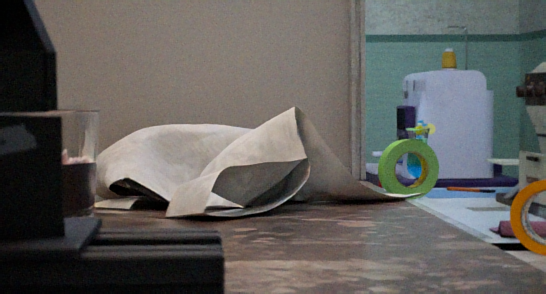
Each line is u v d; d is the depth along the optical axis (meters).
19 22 0.635
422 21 3.553
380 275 0.748
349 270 0.770
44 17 1.565
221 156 1.231
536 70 2.144
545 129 2.096
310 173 1.238
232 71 1.581
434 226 1.023
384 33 3.548
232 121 1.584
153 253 0.577
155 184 1.216
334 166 1.230
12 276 0.567
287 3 1.581
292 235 0.964
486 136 2.840
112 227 1.032
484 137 2.839
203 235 0.650
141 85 1.576
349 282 0.721
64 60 1.569
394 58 3.552
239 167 1.112
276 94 1.586
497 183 2.845
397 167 3.101
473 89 2.832
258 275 0.751
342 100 1.591
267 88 1.585
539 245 1.565
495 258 0.821
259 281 0.727
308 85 1.587
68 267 0.568
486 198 2.426
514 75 3.575
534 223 1.749
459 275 0.745
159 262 0.570
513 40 3.570
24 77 0.606
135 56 1.574
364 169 1.576
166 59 1.576
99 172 1.258
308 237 0.950
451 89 2.829
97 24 1.569
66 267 0.568
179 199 1.105
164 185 1.239
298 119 1.251
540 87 2.031
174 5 1.574
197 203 1.081
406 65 3.555
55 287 0.575
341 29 1.586
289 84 1.586
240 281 0.727
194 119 1.581
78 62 1.570
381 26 3.546
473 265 0.789
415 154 2.431
